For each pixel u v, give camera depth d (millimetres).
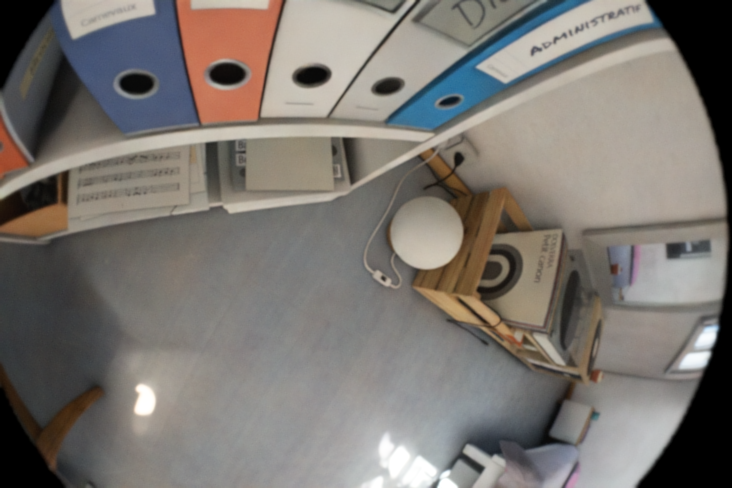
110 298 383
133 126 135
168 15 63
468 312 657
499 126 525
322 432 577
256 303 537
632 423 776
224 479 435
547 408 1367
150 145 165
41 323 266
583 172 455
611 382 1285
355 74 159
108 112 105
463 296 550
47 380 237
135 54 75
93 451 258
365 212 677
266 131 208
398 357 700
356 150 489
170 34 75
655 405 628
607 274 621
